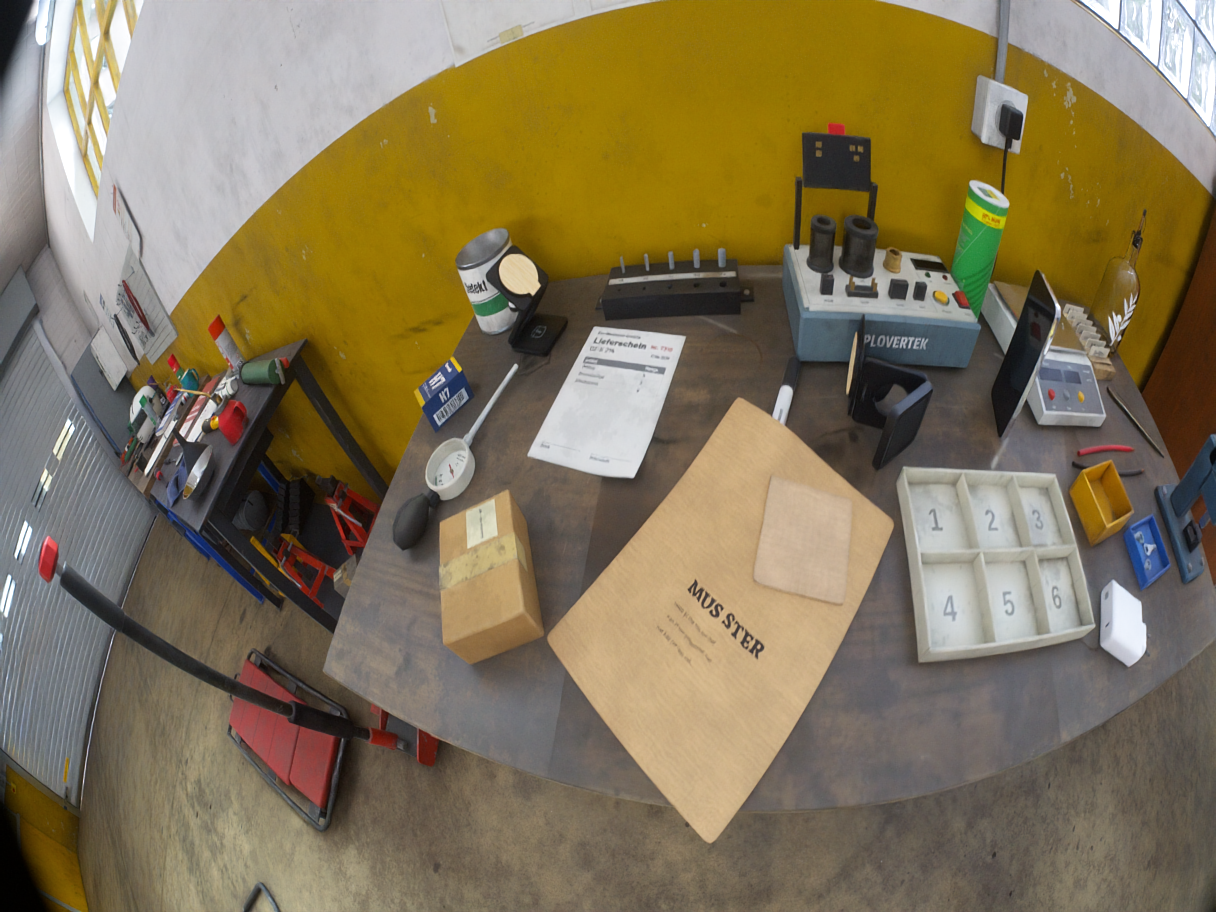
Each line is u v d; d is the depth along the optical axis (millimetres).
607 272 709
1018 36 256
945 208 485
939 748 223
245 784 926
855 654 290
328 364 996
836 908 638
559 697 321
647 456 450
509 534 363
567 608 367
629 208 622
